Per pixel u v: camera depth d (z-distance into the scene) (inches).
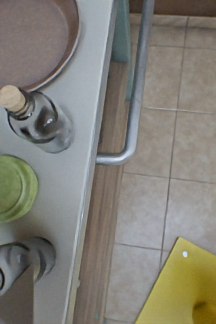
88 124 10.62
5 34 11.42
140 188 44.43
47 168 10.55
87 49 11.08
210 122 44.66
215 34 46.73
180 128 45.09
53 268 9.98
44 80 10.59
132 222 43.81
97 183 28.59
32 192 9.73
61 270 9.93
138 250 43.07
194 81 45.97
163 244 42.77
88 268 27.46
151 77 46.93
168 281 41.44
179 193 43.60
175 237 42.72
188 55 46.75
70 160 10.49
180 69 46.54
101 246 27.62
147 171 44.70
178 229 42.84
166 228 43.06
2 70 11.20
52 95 10.97
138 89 13.99
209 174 43.51
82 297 27.12
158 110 45.96
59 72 11.08
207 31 46.97
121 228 43.87
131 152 13.63
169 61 46.97
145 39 14.34
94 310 26.81
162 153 44.84
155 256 42.65
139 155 45.23
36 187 10.09
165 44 47.51
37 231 10.24
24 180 9.56
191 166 44.01
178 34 47.51
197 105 45.32
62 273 9.91
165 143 45.02
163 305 41.04
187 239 42.47
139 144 45.50
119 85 29.87
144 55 14.25
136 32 48.47
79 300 27.11
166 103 45.96
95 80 10.85
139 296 42.07
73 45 10.08
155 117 45.85
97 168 28.82
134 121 13.77
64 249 10.03
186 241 41.97
